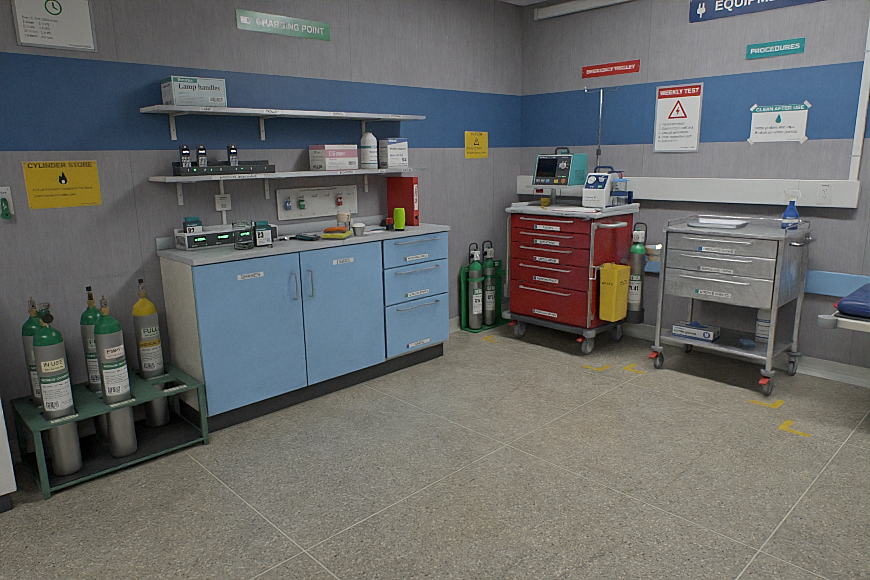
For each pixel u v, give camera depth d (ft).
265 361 10.316
